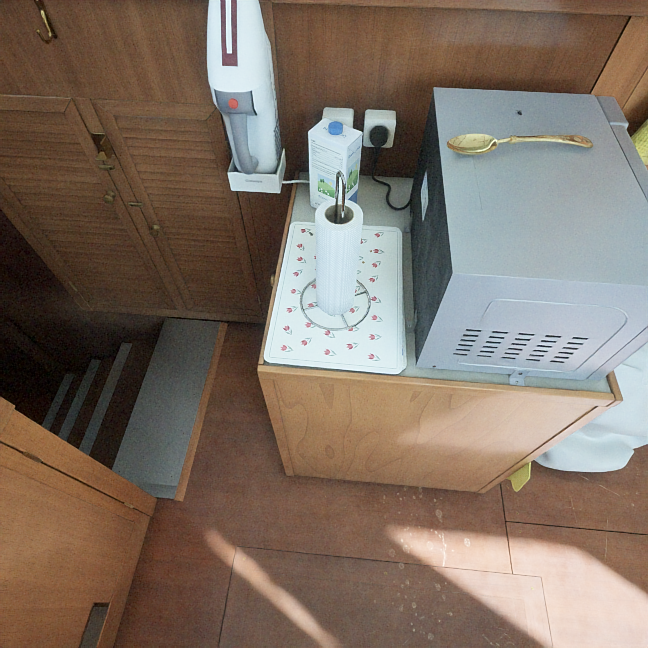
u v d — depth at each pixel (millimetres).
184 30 810
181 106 939
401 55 812
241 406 1482
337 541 1250
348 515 1289
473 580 1195
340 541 1250
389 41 794
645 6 695
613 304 551
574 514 1290
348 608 1159
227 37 687
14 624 748
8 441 695
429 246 695
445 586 1187
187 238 1296
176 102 932
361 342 767
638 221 579
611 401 716
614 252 547
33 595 791
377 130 889
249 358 1587
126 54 856
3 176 1156
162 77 889
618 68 798
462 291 557
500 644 1116
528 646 1114
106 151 1024
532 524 1275
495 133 691
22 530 750
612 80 816
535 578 1198
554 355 667
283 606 1162
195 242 1308
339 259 664
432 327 632
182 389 1506
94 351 1992
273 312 804
